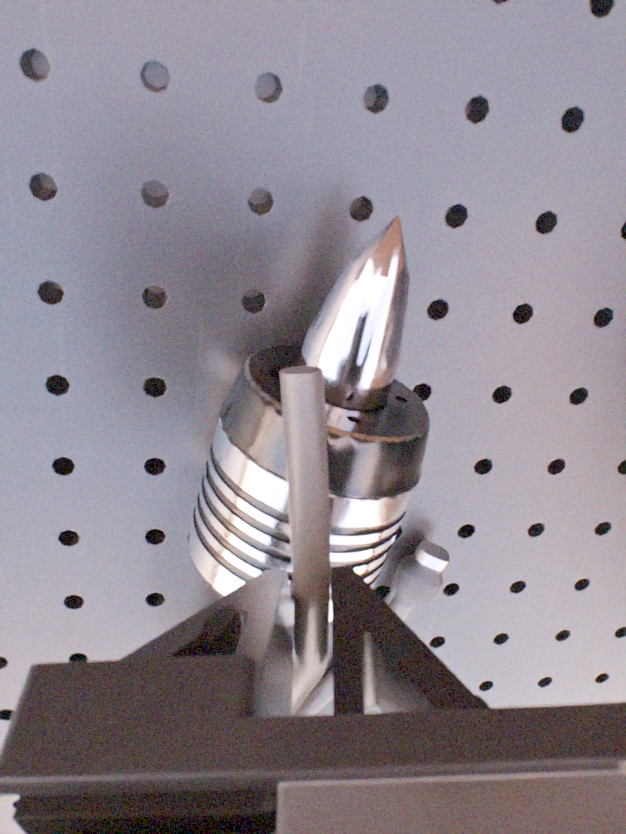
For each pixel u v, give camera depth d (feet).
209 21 0.485
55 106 0.496
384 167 0.552
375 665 0.428
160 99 0.504
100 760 0.273
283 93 0.515
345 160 0.545
